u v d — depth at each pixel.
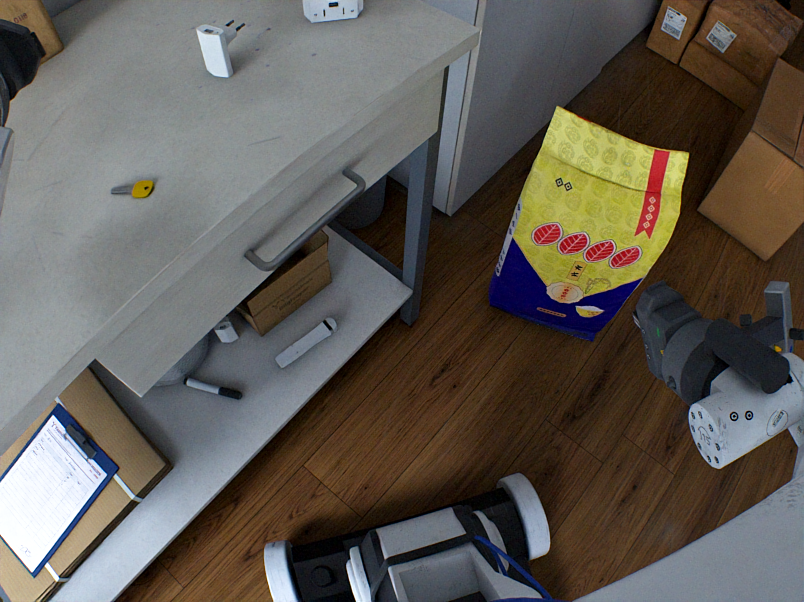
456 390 1.374
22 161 0.541
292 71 0.612
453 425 1.331
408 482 1.259
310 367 1.165
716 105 2.006
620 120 1.890
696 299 1.535
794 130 1.360
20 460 0.965
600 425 1.341
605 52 1.847
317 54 0.630
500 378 1.394
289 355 1.153
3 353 0.426
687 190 1.745
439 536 0.617
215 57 0.579
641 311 0.584
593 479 1.273
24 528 0.897
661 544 1.190
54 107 0.586
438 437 1.315
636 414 1.357
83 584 0.900
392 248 1.567
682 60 2.078
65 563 0.880
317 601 0.939
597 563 1.171
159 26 0.667
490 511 1.033
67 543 0.901
